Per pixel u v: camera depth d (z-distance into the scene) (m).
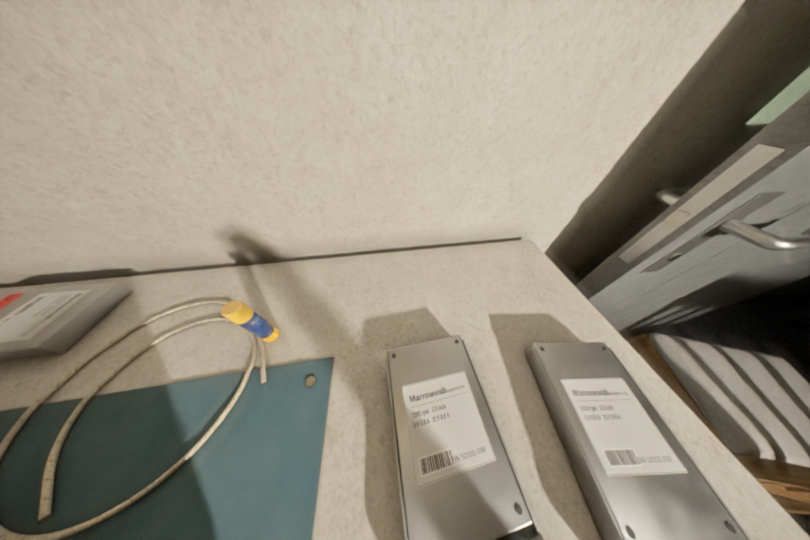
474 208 0.366
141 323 0.265
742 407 0.553
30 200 0.240
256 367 0.235
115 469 0.172
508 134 0.276
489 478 0.159
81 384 0.218
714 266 0.413
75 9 0.151
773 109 0.316
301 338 0.262
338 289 0.321
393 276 0.345
